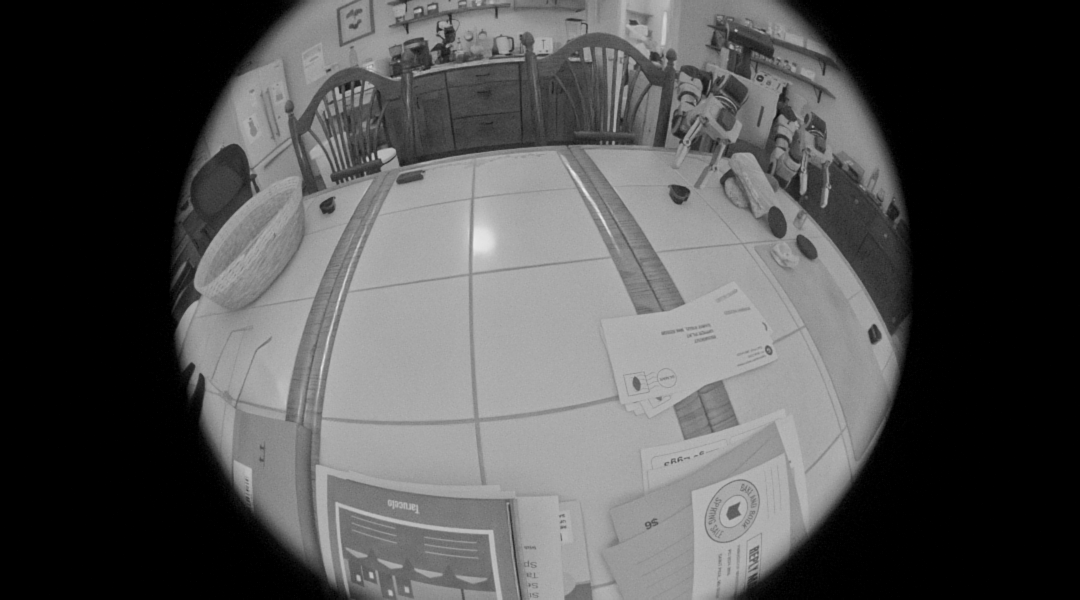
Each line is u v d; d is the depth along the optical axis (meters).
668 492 0.187
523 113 2.124
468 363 0.297
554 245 0.423
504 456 0.230
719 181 0.598
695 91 0.737
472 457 0.228
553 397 0.272
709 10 1.579
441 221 0.469
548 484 0.212
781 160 0.626
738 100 0.420
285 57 1.281
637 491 0.201
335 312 0.337
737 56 0.687
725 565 0.111
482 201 0.507
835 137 1.021
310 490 0.164
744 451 0.199
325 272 0.391
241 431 0.159
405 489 0.191
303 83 1.665
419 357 0.299
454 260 0.404
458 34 1.858
